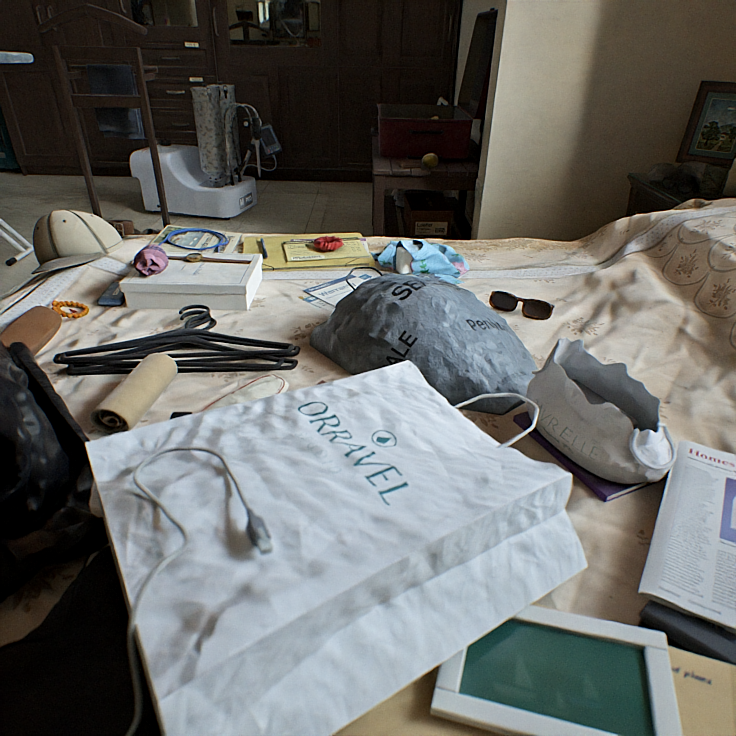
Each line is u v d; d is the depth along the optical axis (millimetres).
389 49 3859
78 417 831
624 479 706
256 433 577
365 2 3716
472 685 470
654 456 686
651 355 1029
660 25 1922
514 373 898
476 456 607
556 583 549
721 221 1235
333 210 3631
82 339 1039
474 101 2873
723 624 514
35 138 4133
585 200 2240
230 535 430
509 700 457
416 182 2417
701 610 525
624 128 2097
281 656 371
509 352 925
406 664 454
